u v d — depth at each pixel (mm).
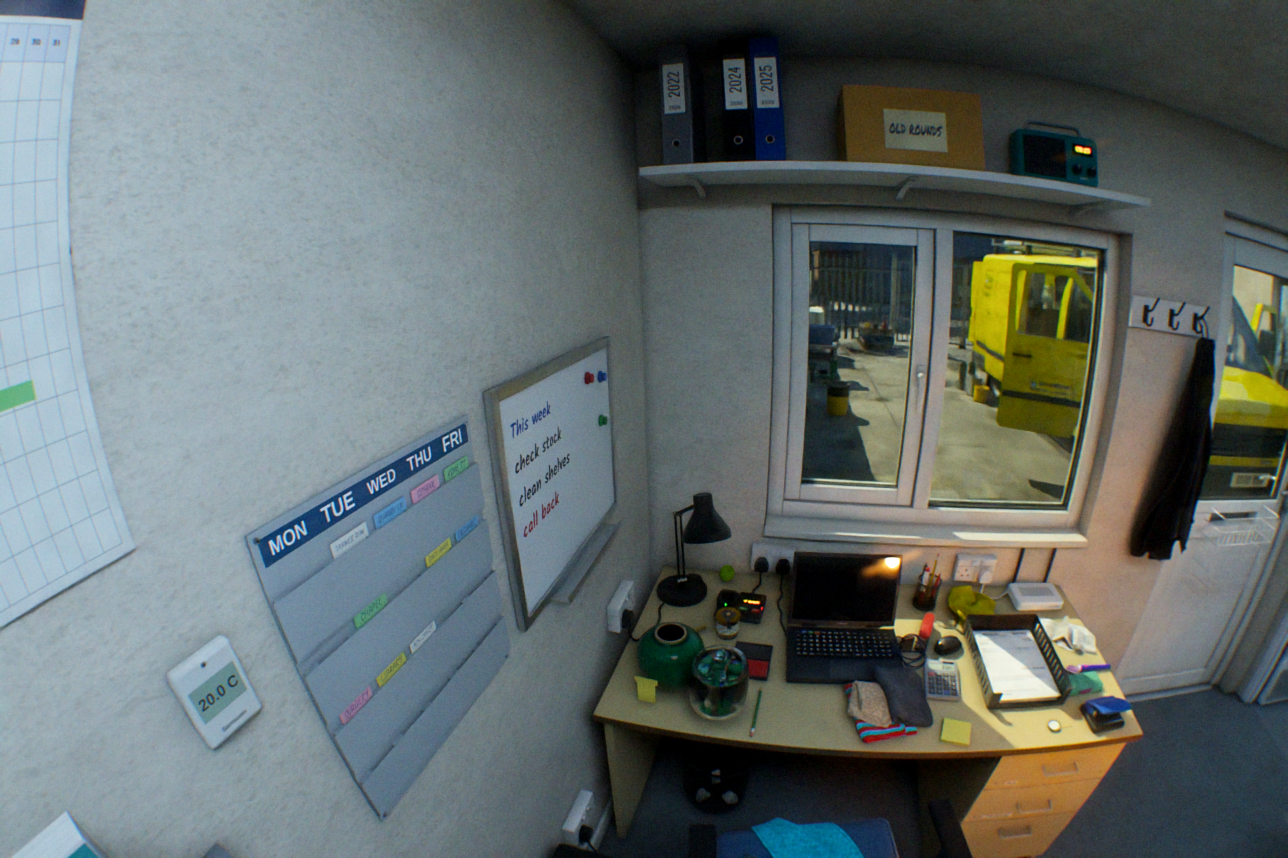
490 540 822
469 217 734
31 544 198
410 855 580
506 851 857
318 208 465
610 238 1322
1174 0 434
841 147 1201
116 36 204
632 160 1459
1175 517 1085
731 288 1537
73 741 197
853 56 1220
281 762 406
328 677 479
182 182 308
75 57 176
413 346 643
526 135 867
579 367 1145
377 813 526
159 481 317
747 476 1692
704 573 1810
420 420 665
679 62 1146
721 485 1728
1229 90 612
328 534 504
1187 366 1104
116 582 269
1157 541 1148
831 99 1282
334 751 483
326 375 504
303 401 475
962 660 1227
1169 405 1161
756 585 1717
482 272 783
